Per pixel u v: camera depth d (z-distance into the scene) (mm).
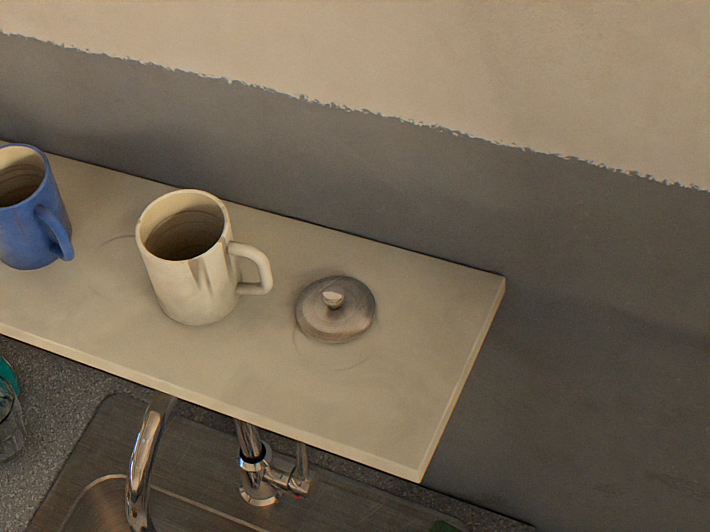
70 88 1206
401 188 1060
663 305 994
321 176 1106
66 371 1678
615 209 942
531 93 899
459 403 1270
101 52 1136
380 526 1425
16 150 1201
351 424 1032
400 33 924
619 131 880
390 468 1010
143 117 1180
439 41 909
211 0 1006
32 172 1220
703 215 897
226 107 1102
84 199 1260
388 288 1099
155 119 1172
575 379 1134
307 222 1170
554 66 868
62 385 1667
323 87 1015
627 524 1275
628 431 1151
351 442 1023
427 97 960
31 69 1215
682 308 984
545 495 1318
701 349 1009
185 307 1110
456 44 902
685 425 1097
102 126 1227
